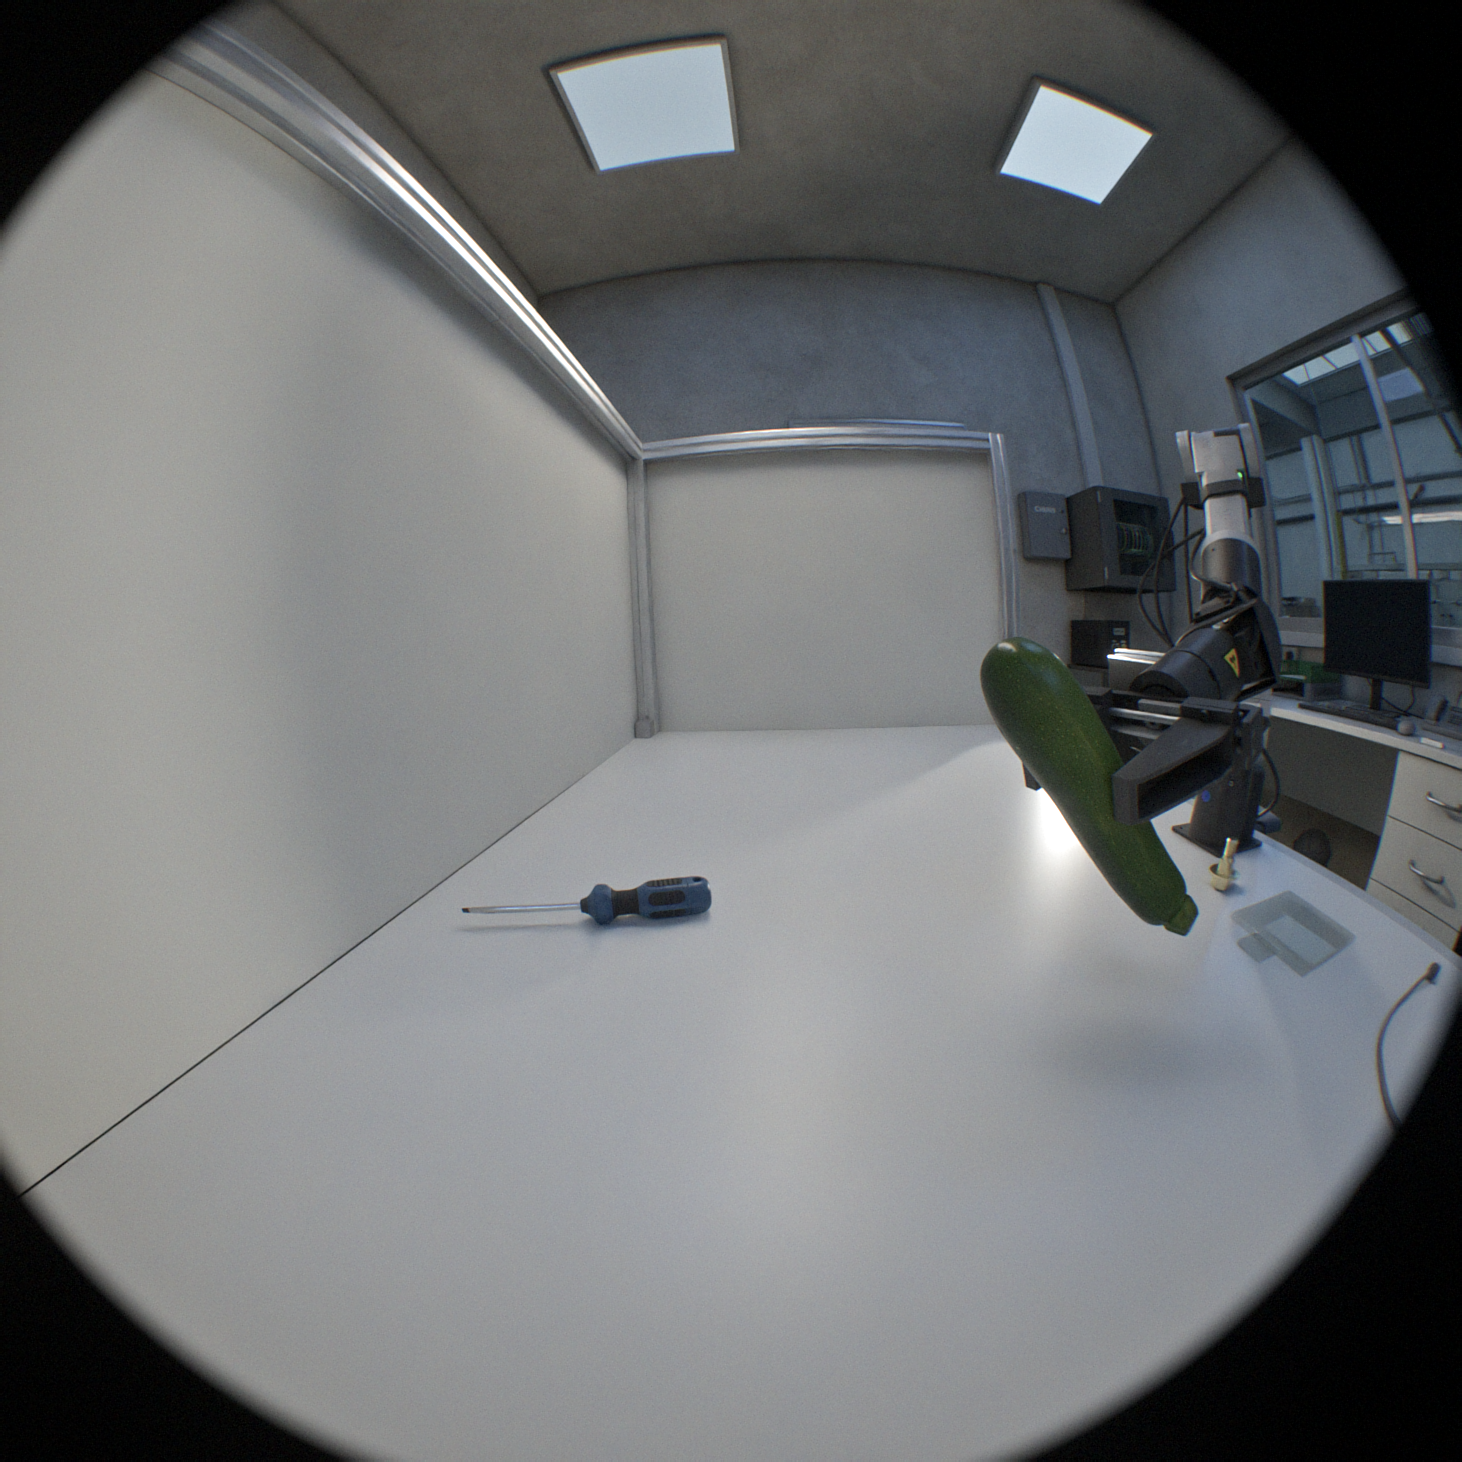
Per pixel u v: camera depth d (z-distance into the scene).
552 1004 0.266
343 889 0.303
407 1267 0.080
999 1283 0.063
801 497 1.032
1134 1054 0.145
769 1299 0.083
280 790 0.257
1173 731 0.168
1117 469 1.776
